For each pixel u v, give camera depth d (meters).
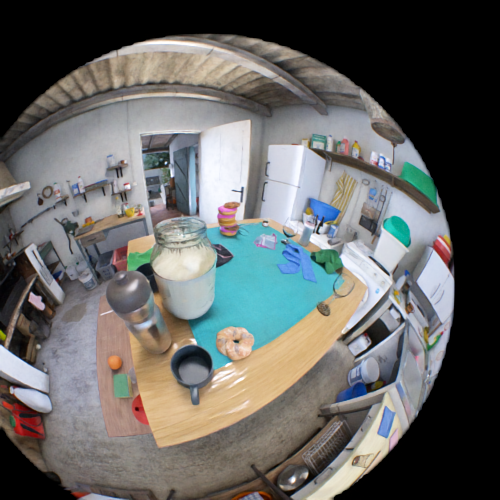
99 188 1.464
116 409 0.353
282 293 0.461
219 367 0.297
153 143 3.375
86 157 1.048
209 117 1.275
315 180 1.171
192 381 0.261
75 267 2.001
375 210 0.732
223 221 0.695
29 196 0.801
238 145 1.196
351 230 1.151
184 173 3.224
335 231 1.129
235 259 0.605
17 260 0.796
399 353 0.292
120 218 1.588
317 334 0.337
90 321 1.411
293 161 1.042
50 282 1.354
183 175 3.274
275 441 0.589
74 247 1.792
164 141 3.377
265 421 0.743
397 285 0.605
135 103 0.763
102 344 0.556
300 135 1.101
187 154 2.753
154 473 0.385
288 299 0.440
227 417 0.212
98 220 1.629
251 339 0.320
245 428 0.722
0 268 0.574
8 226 0.672
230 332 0.335
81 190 1.253
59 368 0.895
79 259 1.964
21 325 0.829
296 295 0.452
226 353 0.307
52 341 1.105
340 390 0.759
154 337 0.255
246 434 0.681
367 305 0.795
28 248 0.894
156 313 0.245
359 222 1.008
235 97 0.930
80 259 1.975
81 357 1.065
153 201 5.148
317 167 1.041
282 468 0.304
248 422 0.758
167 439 0.172
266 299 0.443
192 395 0.200
